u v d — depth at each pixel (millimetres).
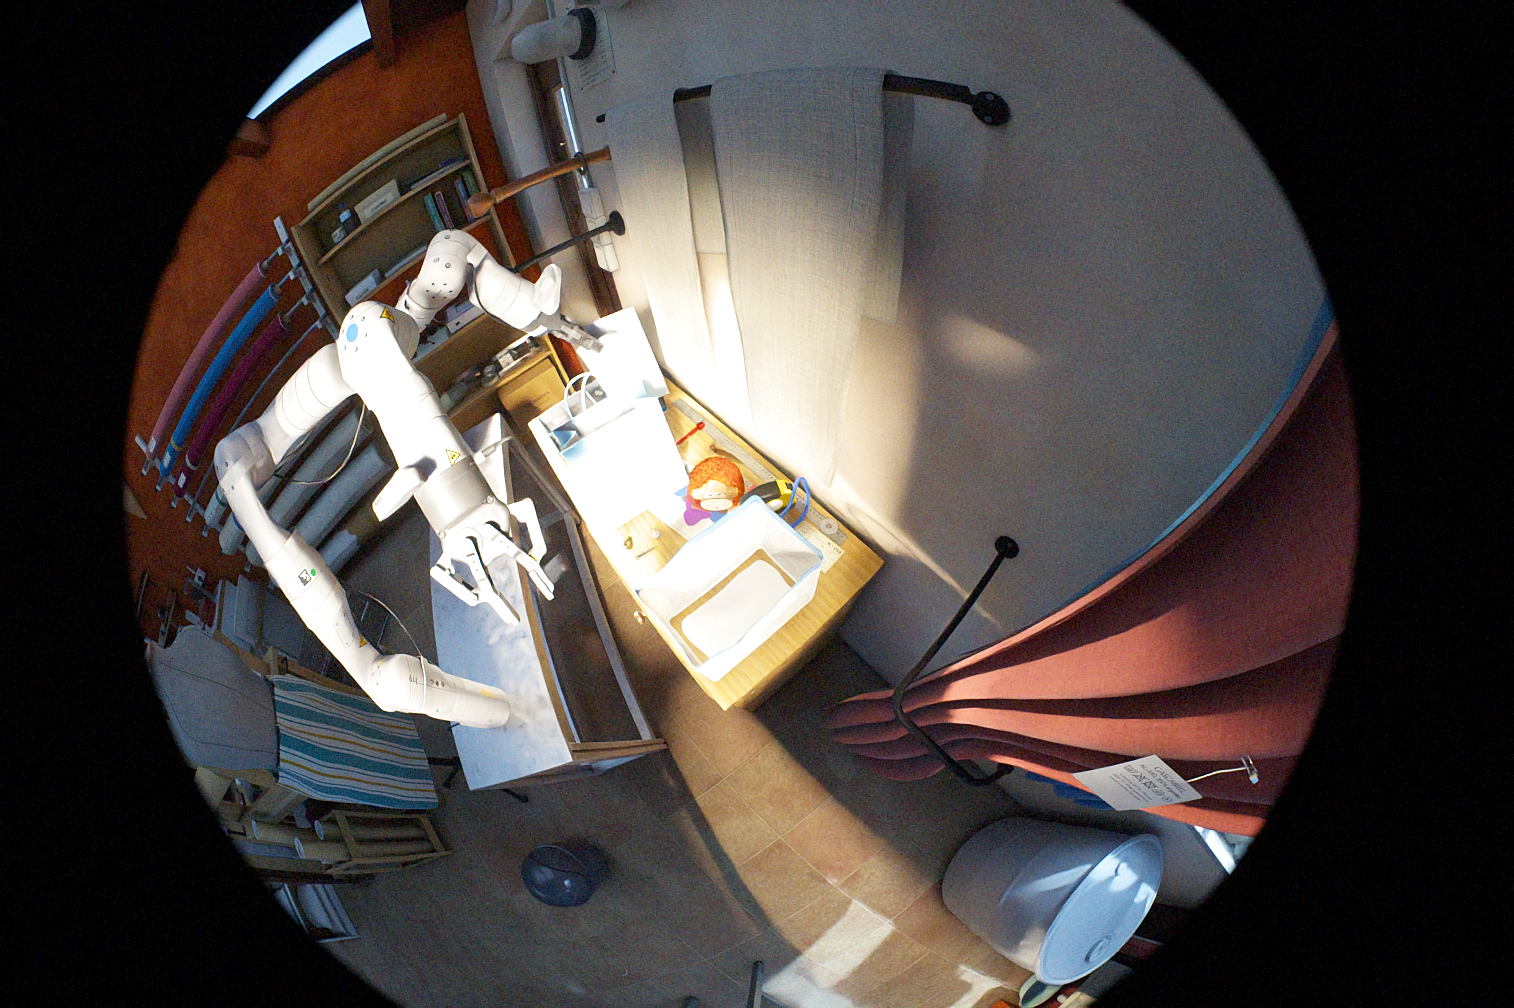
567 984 457
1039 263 237
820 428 529
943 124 207
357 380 227
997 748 303
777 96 219
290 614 1288
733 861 926
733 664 649
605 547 805
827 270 339
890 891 777
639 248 587
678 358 753
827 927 714
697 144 382
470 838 891
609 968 570
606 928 716
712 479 761
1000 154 191
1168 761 84
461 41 473
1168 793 55
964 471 475
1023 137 161
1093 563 348
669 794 1089
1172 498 217
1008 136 171
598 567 1634
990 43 102
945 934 581
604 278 1585
